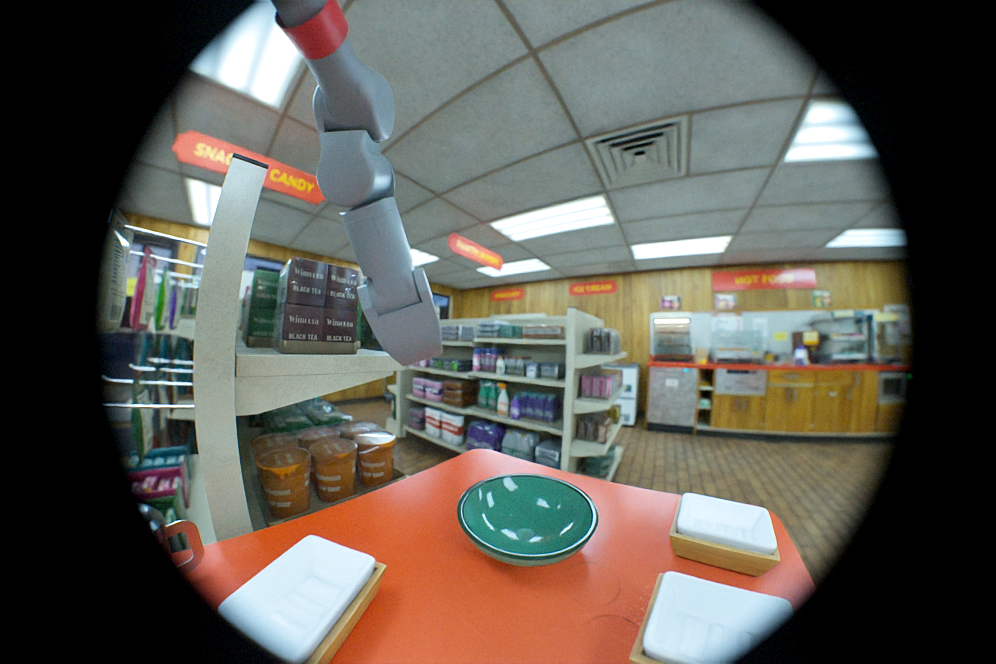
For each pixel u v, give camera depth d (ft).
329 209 6.755
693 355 10.663
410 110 3.551
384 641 0.418
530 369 6.189
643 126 3.645
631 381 10.226
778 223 5.732
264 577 0.411
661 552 0.759
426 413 7.914
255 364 0.913
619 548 0.820
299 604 0.412
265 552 0.599
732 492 4.540
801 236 6.077
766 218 5.653
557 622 0.519
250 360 0.895
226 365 0.774
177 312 1.731
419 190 6.150
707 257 9.487
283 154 4.100
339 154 0.645
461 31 2.250
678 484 5.347
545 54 2.568
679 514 0.795
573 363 5.215
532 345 7.415
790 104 2.271
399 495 1.173
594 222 7.624
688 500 0.892
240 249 0.814
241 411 0.848
